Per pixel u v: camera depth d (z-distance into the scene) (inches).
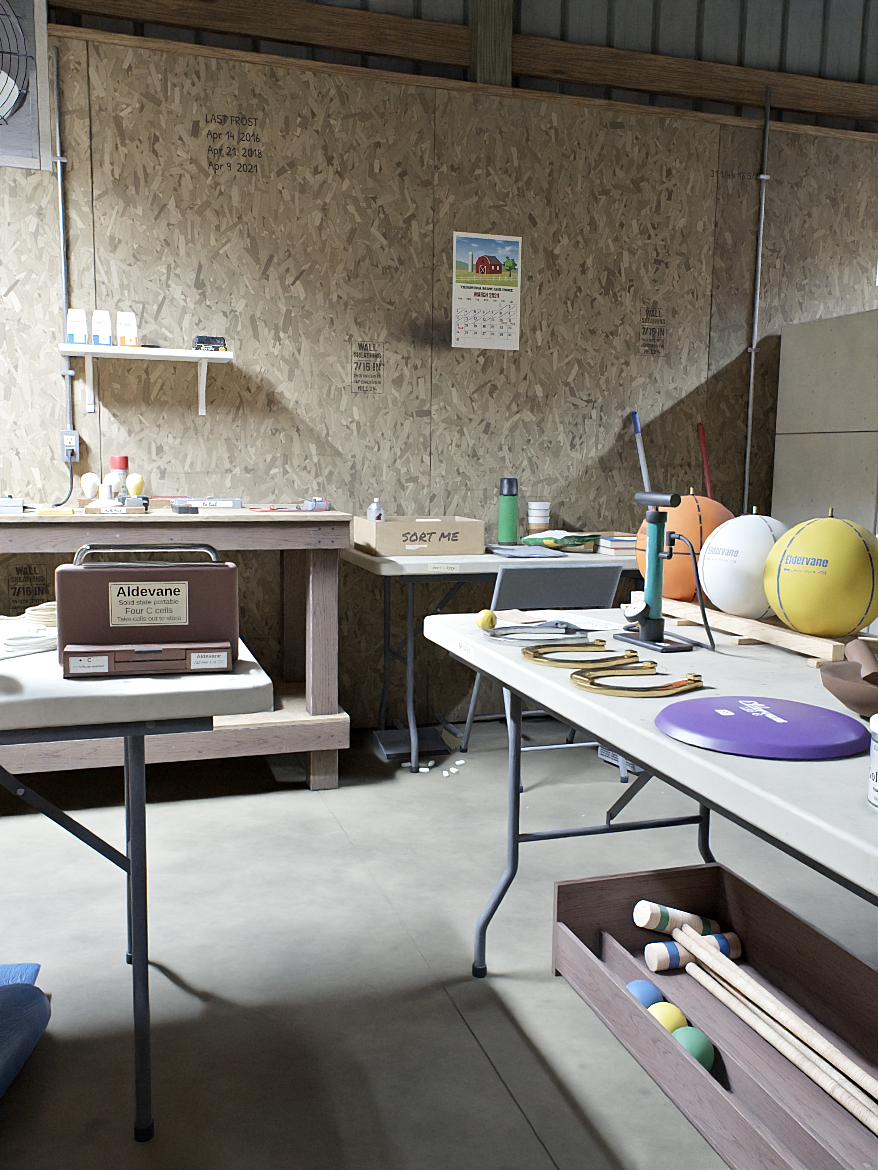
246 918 96.34
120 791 131.75
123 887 102.88
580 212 162.22
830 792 43.17
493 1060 74.40
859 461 157.34
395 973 86.53
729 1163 62.63
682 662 70.18
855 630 71.71
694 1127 67.46
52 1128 66.58
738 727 49.60
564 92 165.11
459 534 143.32
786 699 59.79
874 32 180.64
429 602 162.43
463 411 160.29
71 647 63.22
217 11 146.14
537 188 159.57
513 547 157.51
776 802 42.34
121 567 64.76
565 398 165.31
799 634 72.72
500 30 155.32
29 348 140.24
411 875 106.61
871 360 154.46
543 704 64.67
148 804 127.02
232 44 148.69
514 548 150.62
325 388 153.23
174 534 122.00
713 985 81.12
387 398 156.32
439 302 156.99
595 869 108.89
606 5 165.13
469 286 158.08
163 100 141.65
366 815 124.08
